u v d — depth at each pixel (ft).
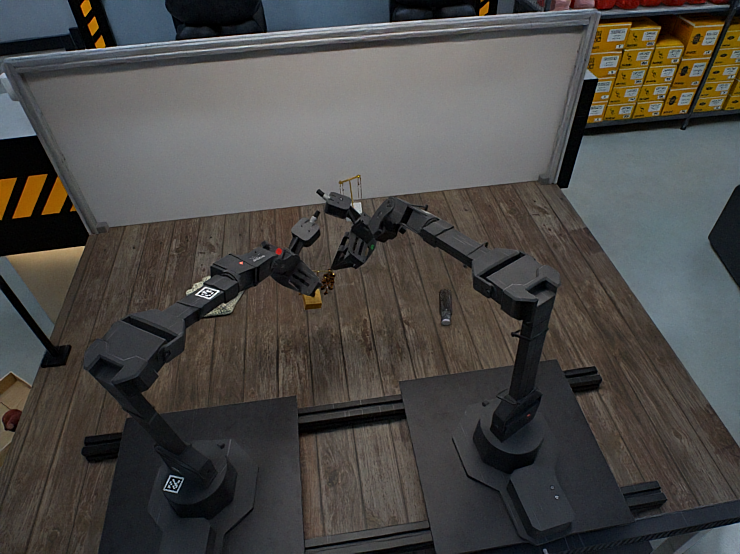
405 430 3.711
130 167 5.052
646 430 3.649
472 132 5.336
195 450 2.844
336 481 3.456
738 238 7.931
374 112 5.023
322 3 9.901
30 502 3.394
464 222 5.391
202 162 5.131
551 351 4.174
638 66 10.315
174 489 3.015
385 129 5.170
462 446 3.417
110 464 3.579
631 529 3.182
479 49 4.727
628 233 9.023
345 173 5.467
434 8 9.533
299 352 4.240
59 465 3.580
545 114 5.307
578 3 9.274
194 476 2.944
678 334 7.393
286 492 3.258
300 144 5.151
